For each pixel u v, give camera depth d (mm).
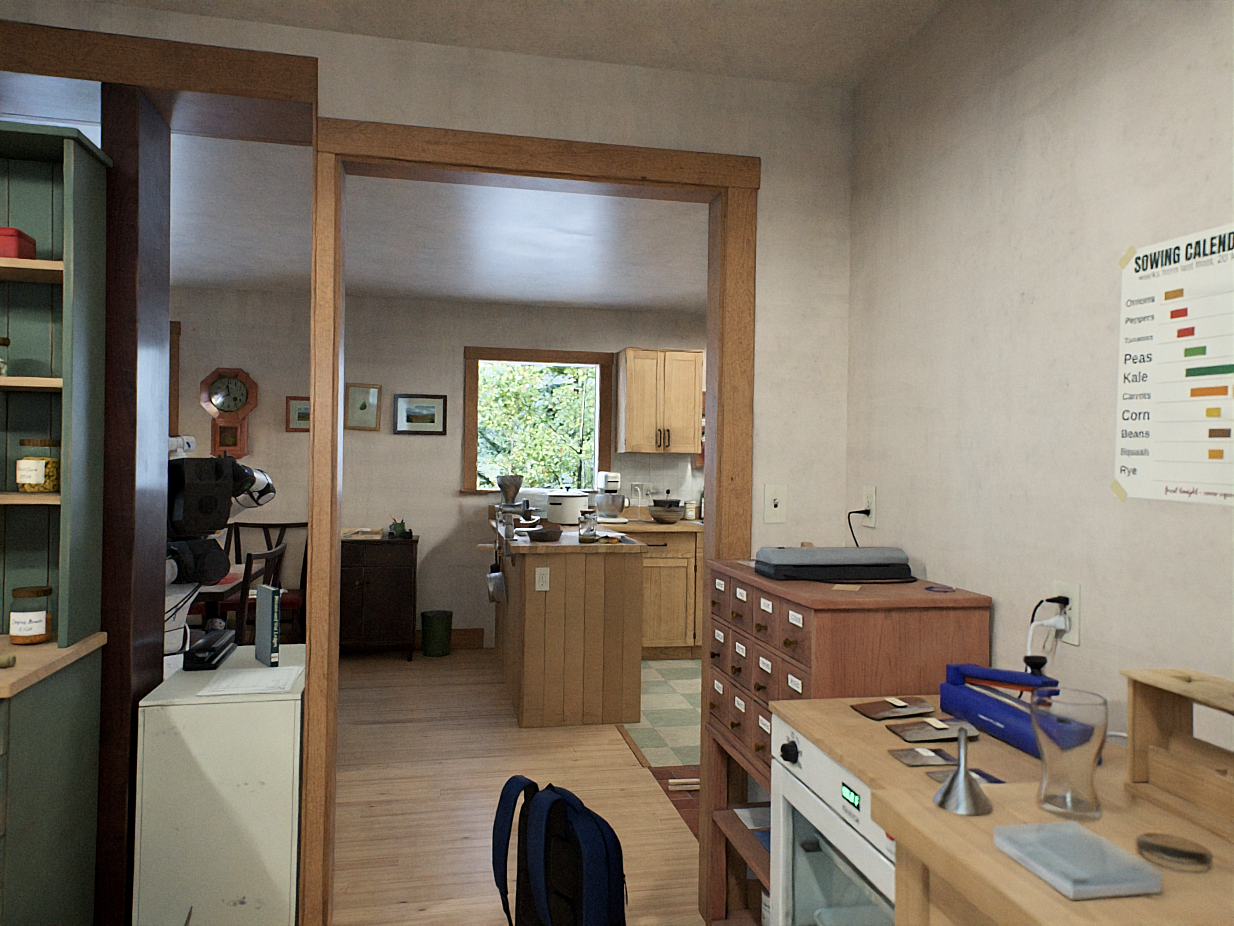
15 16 2169
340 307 2336
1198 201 1428
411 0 2149
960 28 2082
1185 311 1445
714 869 2459
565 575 4432
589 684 4458
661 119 2492
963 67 2066
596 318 6396
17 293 2131
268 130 2500
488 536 6247
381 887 2763
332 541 2318
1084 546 1656
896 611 1852
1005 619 1878
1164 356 1483
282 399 5967
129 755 2227
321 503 2296
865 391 2498
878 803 1165
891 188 2377
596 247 4563
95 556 2136
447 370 6185
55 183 2147
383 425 6099
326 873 2319
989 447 1939
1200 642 1410
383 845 3057
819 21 2218
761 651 2101
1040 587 1773
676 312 6499
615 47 2367
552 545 4397
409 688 5120
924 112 2225
